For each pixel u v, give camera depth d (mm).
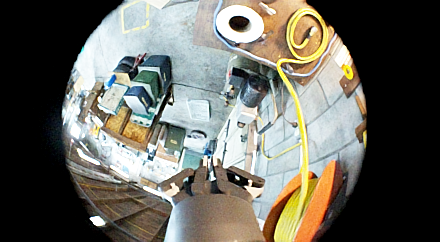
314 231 77
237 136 1772
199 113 2753
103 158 4033
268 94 1073
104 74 1741
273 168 729
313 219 95
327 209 101
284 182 559
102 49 1026
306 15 150
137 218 1421
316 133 412
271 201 597
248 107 823
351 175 114
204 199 73
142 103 1268
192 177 158
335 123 282
